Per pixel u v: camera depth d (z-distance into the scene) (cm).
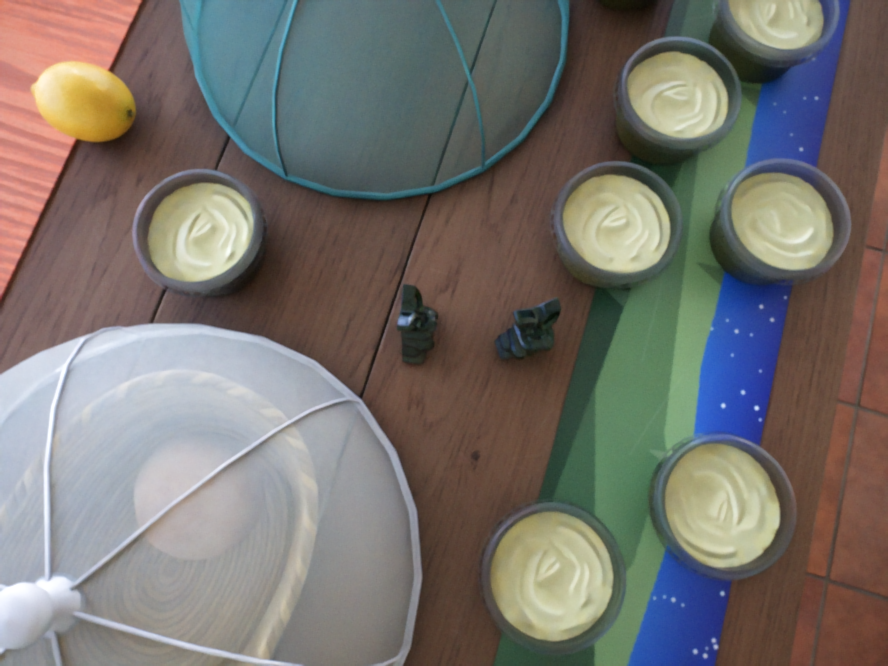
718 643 48.1
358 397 51.6
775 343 53.0
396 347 52.9
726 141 56.8
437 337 53.1
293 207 55.4
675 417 51.7
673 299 53.7
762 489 46.7
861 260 54.7
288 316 53.3
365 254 54.5
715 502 46.5
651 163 56.3
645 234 50.7
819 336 53.2
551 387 52.2
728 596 48.8
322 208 55.4
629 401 51.9
